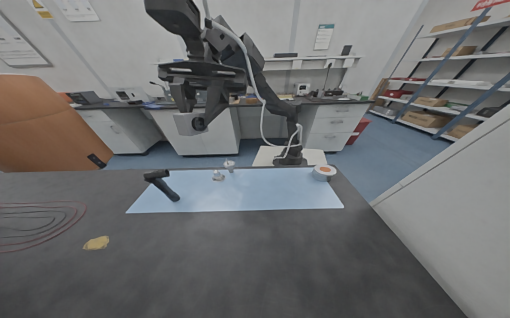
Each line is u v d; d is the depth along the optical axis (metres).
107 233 0.329
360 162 1.747
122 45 1.448
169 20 0.159
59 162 0.901
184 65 0.223
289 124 0.596
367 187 1.383
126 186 0.465
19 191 0.459
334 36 1.417
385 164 1.698
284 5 1.251
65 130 0.897
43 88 0.818
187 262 0.275
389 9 1.278
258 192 0.426
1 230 0.343
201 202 0.399
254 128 2.272
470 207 0.219
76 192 0.448
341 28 1.372
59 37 1.393
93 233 0.330
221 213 0.367
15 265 0.278
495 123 0.194
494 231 0.198
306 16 1.305
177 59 1.406
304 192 0.421
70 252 0.296
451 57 1.989
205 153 1.847
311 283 0.243
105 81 1.706
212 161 1.857
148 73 1.647
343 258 0.274
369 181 1.454
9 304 0.231
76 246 0.306
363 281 0.243
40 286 0.250
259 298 0.229
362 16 1.310
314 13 1.291
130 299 0.232
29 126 0.750
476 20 1.753
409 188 0.306
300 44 1.461
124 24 1.329
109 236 0.323
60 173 0.538
